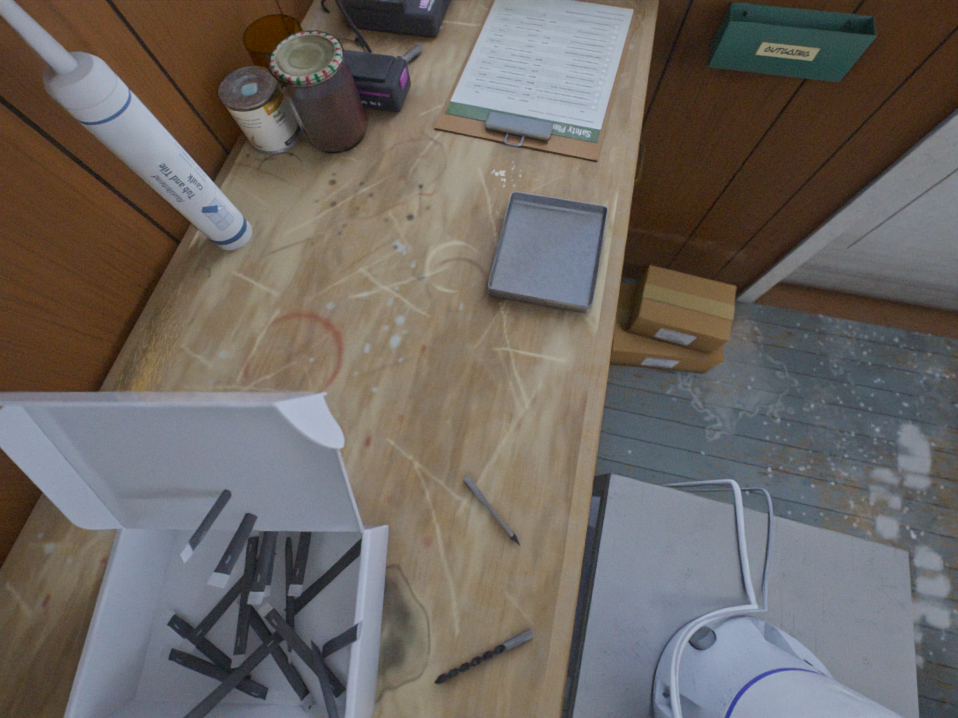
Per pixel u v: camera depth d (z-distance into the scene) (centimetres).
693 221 115.8
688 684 42.5
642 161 69.1
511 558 39.0
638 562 51.2
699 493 123.9
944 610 111.6
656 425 131.1
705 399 133.3
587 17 63.5
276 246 52.0
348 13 63.1
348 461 42.6
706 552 51.2
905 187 100.5
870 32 65.0
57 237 41.0
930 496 121.1
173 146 40.0
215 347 47.6
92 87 32.5
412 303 48.5
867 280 133.9
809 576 49.9
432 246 51.1
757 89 79.6
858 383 133.2
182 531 40.8
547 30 62.9
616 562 51.2
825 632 48.0
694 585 50.1
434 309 48.1
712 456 127.3
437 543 39.7
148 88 46.6
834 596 49.1
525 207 52.0
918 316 139.0
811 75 70.8
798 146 88.4
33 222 38.8
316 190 54.7
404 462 42.4
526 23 63.6
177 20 48.3
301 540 38.0
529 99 58.2
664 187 106.9
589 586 51.7
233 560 30.6
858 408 130.5
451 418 43.7
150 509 33.6
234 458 29.8
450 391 44.7
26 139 37.1
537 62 60.7
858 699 32.2
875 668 46.6
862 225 114.0
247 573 38.0
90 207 43.3
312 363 46.5
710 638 44.2
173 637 37.7
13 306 38.6
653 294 119.2
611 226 51.1
